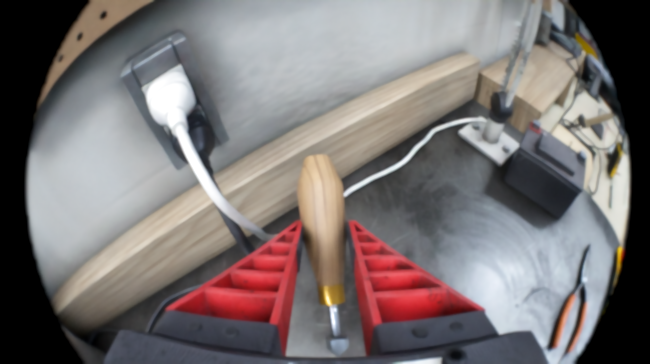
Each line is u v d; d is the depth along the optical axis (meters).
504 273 0.272
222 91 0.249
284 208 0.352
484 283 0.270
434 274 0.288
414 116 0.390
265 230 0.351
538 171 0.287
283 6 0.224
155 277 0.288
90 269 0.234
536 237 0.289
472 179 0.359
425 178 0.370
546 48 0.573
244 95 0.267
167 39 0.168
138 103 0.164
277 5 0.220
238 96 0.263
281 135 0.330
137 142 0.223
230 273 0.106
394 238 0.323
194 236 0.289
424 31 0.345
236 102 0.266
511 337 0.053
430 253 0.305
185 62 0.169
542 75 0.471
